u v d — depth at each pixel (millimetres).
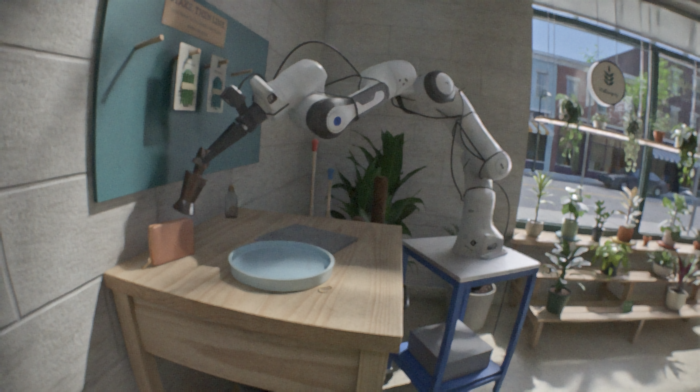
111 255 555
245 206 1237
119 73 501
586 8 1918
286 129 1610
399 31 2001
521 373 1483
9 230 320
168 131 697
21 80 310
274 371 546
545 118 1989
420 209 2214
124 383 566
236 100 712
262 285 571
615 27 1905
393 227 1058
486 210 1126
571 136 1940
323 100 764
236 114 1040
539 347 1708
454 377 1172
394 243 903
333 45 2066
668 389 1161
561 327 1916
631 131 1893
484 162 1035
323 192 2266
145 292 519
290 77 762
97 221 513
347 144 2186
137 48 525
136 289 521
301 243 766
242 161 1137
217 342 550
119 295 550
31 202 358
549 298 1728
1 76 277
